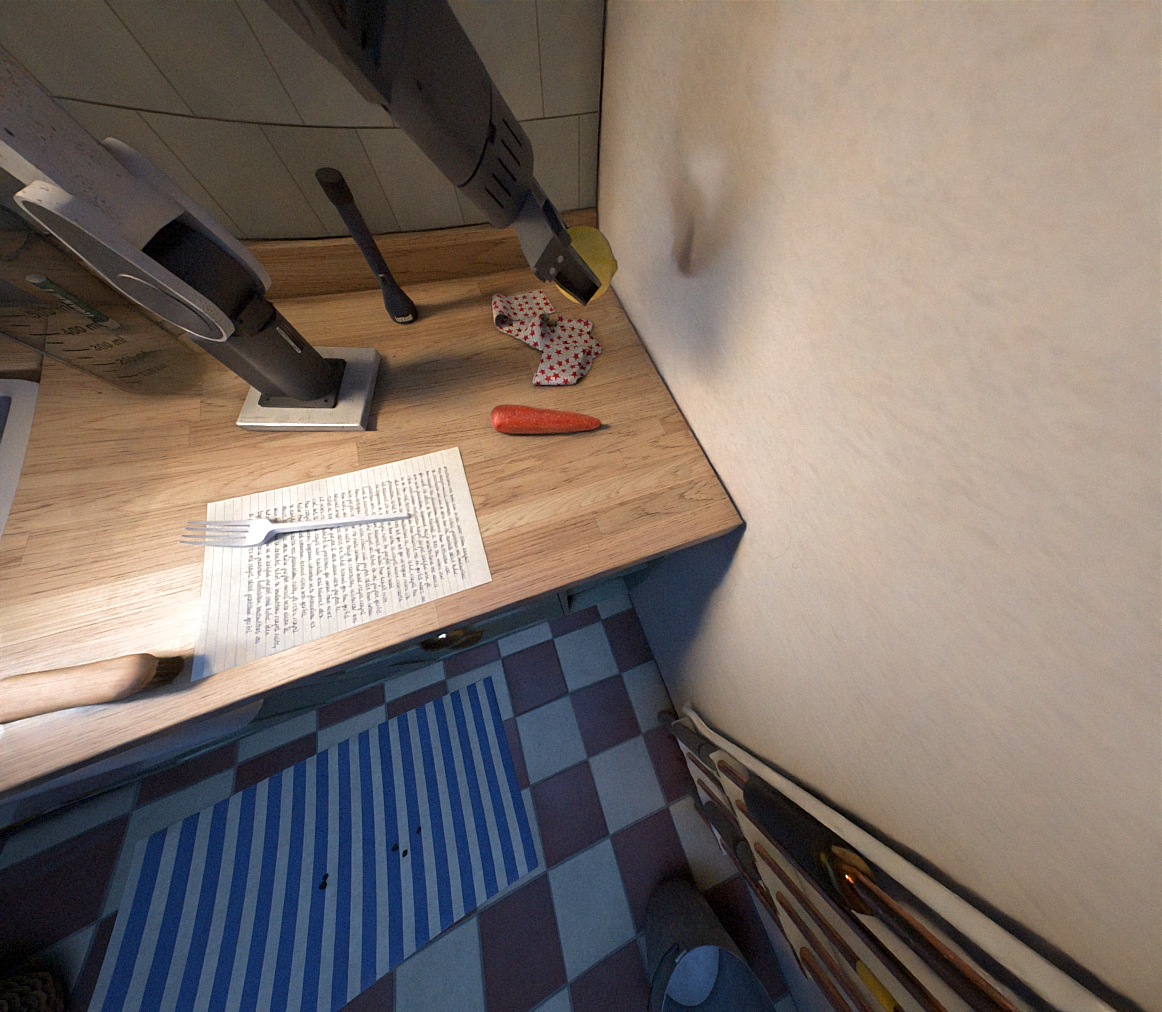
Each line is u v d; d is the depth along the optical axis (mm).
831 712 395
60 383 452
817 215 253
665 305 459
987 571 221
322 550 386
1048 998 251
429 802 1012
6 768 313
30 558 374
